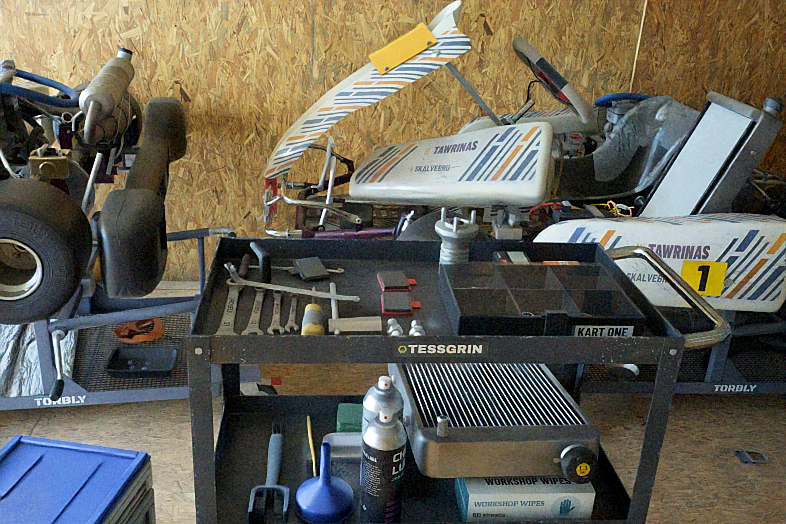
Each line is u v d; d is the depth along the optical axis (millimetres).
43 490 1512
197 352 1023
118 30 2826
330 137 2463
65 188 1935
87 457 1608
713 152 1964
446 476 1200
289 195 3125
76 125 2485
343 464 1359
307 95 2974
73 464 1586
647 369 2523
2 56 2828
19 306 1636
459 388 1387
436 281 1314
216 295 1224
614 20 2971
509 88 3036
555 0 2922
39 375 2299
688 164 2046
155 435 2263
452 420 1262
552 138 2155
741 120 1908
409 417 1310
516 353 1073
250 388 2300
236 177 3077
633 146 2563
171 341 2769
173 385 2298
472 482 1216
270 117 2995
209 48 2876
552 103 3076
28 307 1640
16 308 1636
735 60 3058
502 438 1202
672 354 1086
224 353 1035
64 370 2329
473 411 1298
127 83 2055
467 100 3039
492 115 2253
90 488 1523
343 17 2874
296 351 1043
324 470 1226
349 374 2621
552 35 2971
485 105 2227
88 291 2348
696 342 1098
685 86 3081
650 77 3055
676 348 1087
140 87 2910
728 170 1893
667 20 2974
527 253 1402
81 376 2321
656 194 2134
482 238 1845
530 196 2110
